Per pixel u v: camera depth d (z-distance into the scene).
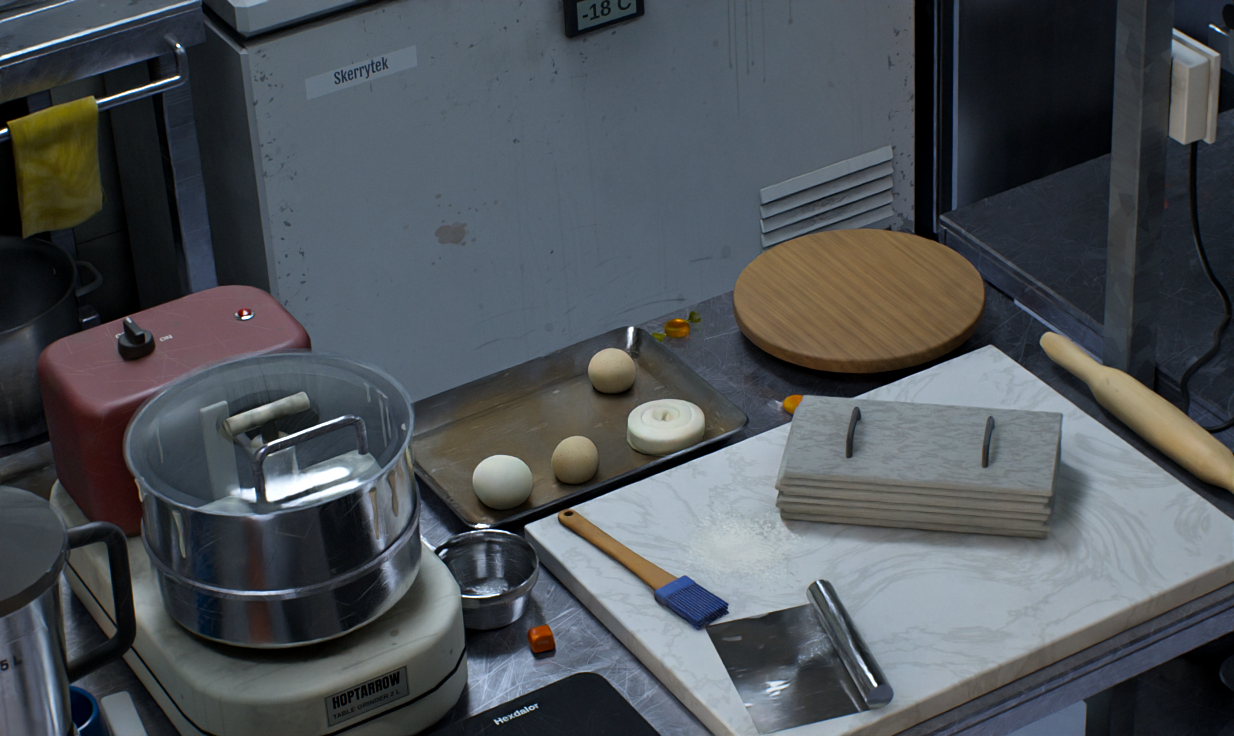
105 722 2.358
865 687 2.393
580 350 2.891
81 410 2.460
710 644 2.482
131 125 4.200
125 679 2.527
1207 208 3.089
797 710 2.401
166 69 3.642
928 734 2.408
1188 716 3.161
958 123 4.368
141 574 2.483
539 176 4.023
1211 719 3.155
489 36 3.876
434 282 4.012
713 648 2.477
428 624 2.403
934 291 2.912
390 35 3.796
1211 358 2.849
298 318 3.921
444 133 3.909
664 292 4.233
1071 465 2.669
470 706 2.471
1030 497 2.555
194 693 2.363
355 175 3.866
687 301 4.263
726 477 2.685
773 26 4.116
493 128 3.947
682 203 4.176
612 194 4.103
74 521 2.554
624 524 2.633
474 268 4.036
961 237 3.084
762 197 4.240
